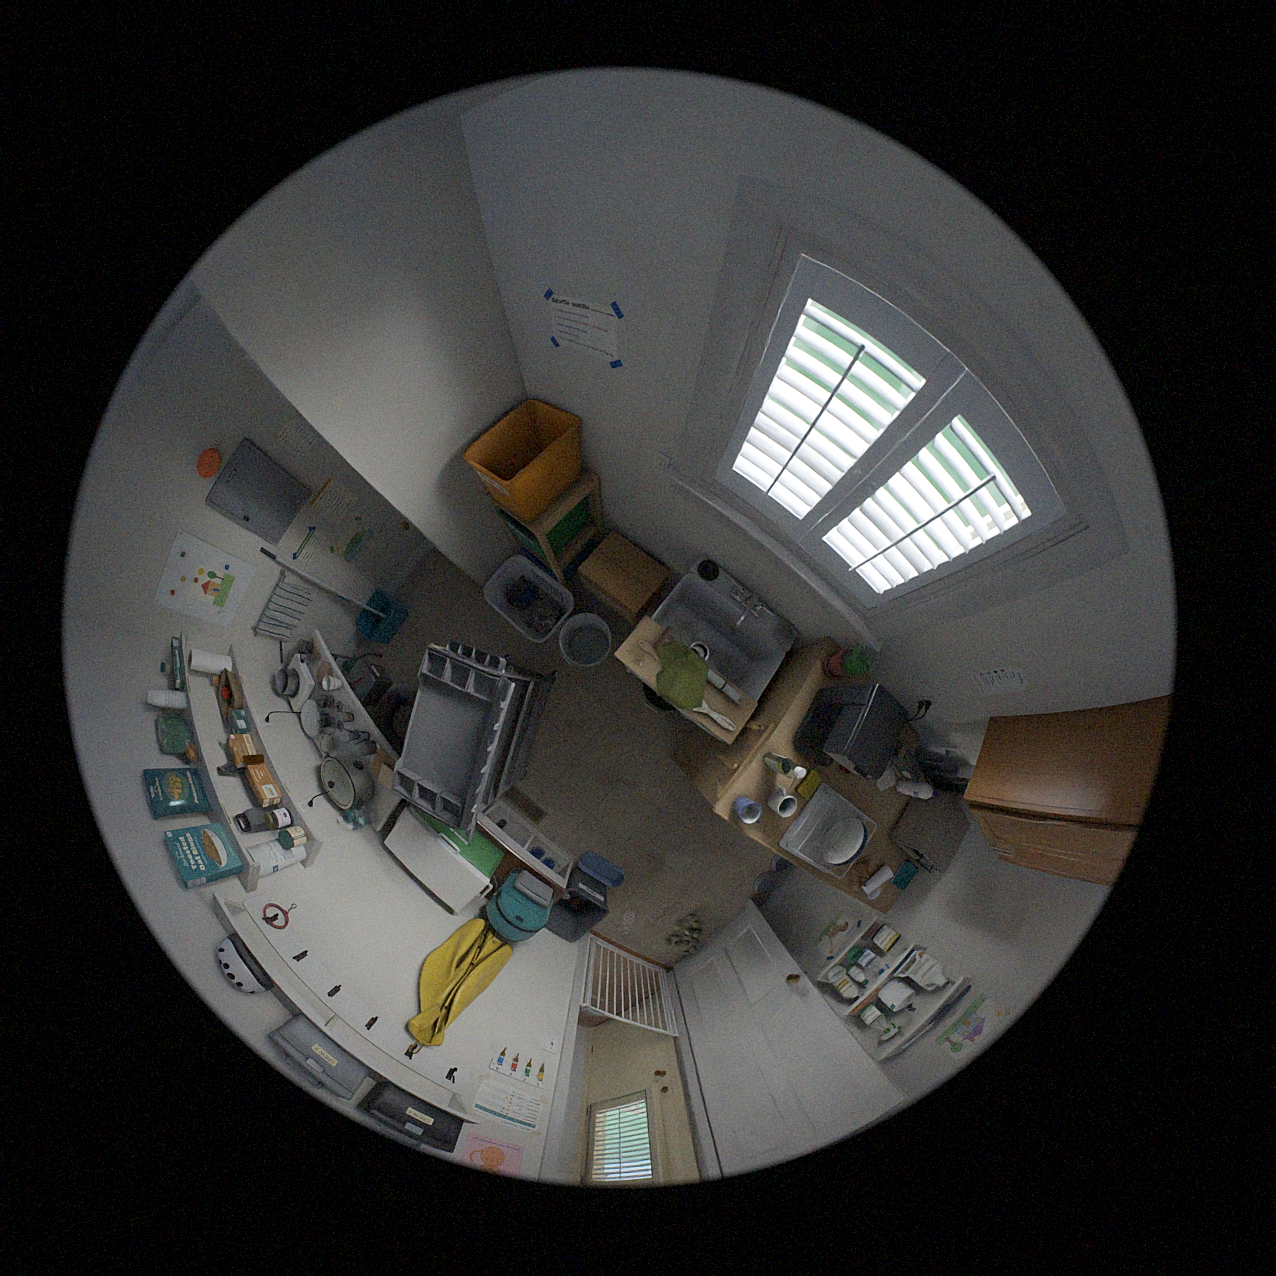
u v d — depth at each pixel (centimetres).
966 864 59.1
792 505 79.4
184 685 41.2
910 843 77.6
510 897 112.7
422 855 109.7
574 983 102.2
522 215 30.8
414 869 107.4
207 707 59.9
